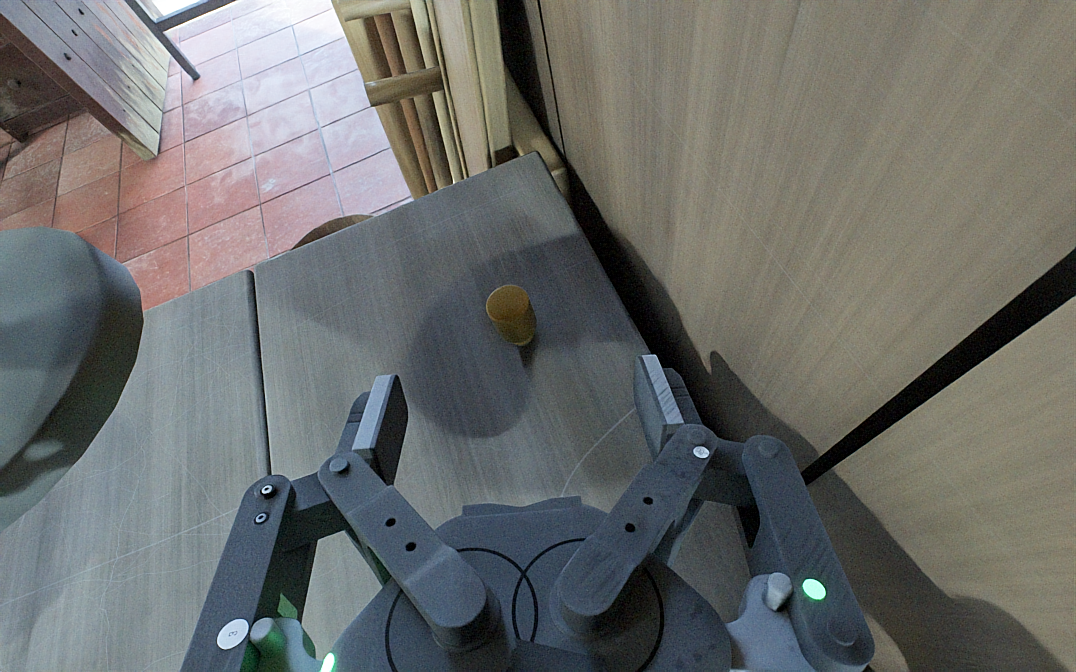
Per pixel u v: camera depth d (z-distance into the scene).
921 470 0.097
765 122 0.100
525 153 0.302
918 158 0.071
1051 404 0.066
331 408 0.232
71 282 0.161
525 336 0.214
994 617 0.094
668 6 0.118
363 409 0.165
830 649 0.096
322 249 0.280
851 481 0.125
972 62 0.059
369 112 1.726
